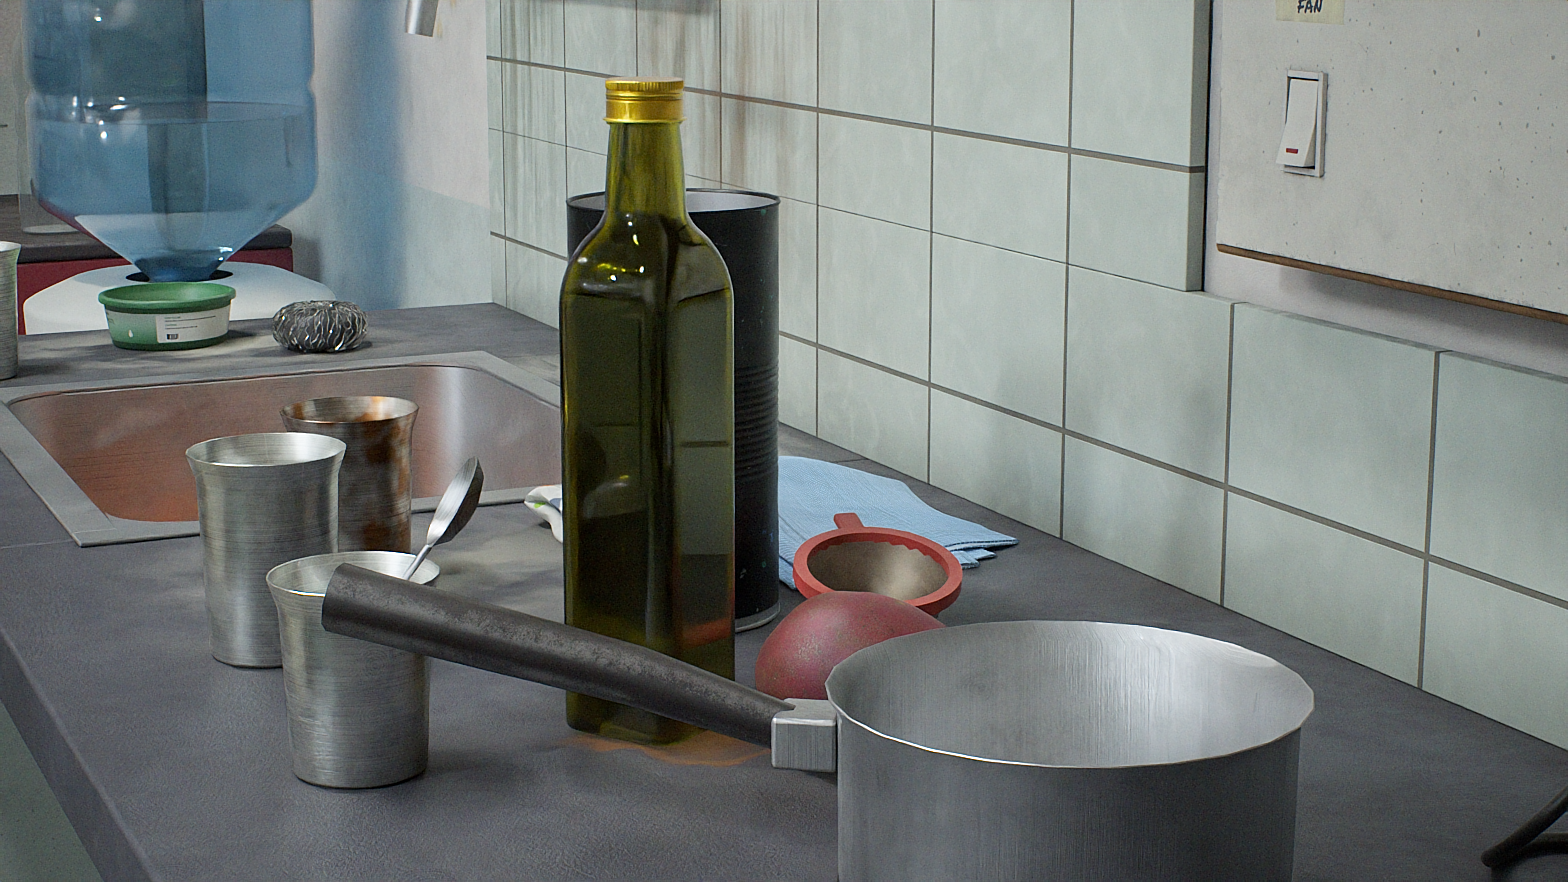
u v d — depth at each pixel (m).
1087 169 1.324
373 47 2.510
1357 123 1.064
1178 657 0.884
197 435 1.838
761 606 1.213
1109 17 1.293
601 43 1.927
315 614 0.970
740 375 1.180
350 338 1.961
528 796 0.981
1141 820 0.757
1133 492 1.310
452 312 2.152
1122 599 1.261
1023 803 0.757
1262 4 1.116
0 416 1.697
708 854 0.921
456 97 2.289
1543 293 0.971
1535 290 0.974
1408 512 1.111
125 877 0.948
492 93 2.163
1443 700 1.099
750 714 0.838
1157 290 1.275
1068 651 0.898
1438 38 1.013
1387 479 1.122
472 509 1.006
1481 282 1.002
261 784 0.994
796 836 0.939
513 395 1.817
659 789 0.989
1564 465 1.020
